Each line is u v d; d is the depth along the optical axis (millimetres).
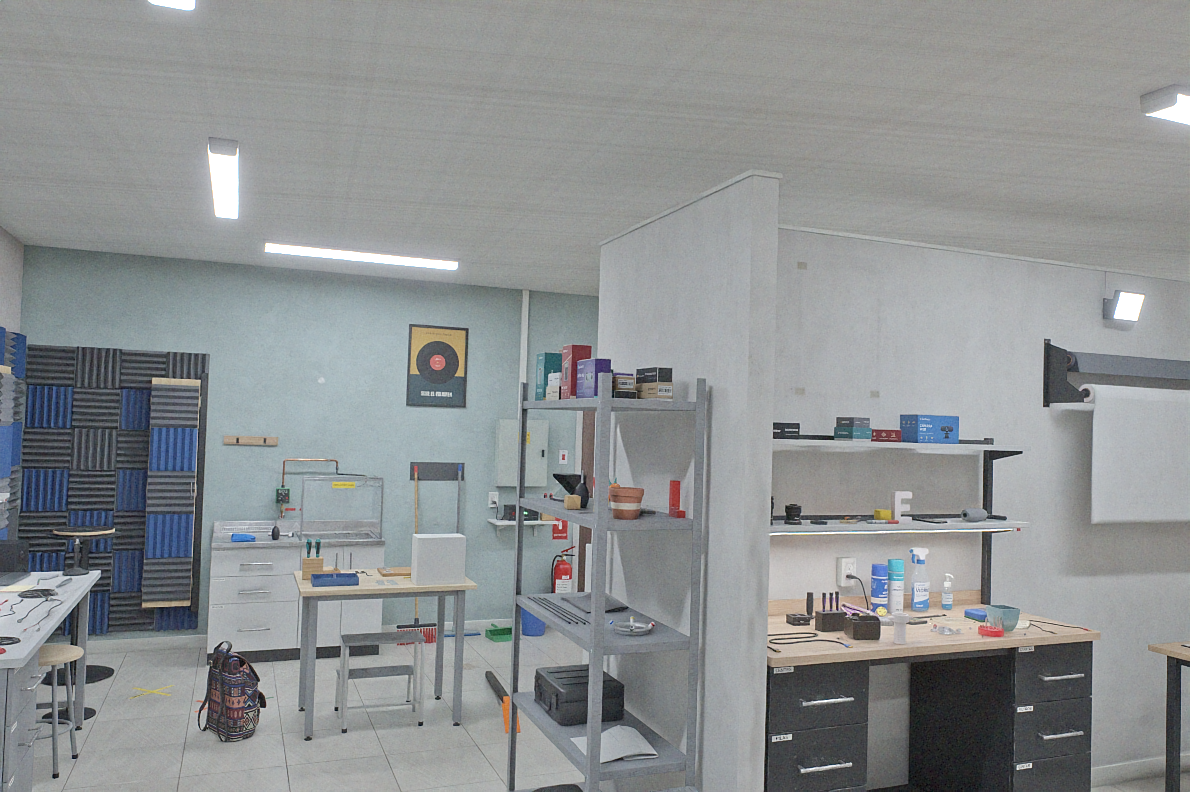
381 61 2675
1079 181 3681
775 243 2893
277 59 2684
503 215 4604
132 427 6042
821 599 3609
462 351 6917
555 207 4400
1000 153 3353
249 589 5817
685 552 3188
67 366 5912
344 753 4331
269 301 6404
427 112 3104
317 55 2645
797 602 3566
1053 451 4150
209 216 4843
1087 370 4066
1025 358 4094
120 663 5756
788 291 3618
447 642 6574
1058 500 4157
